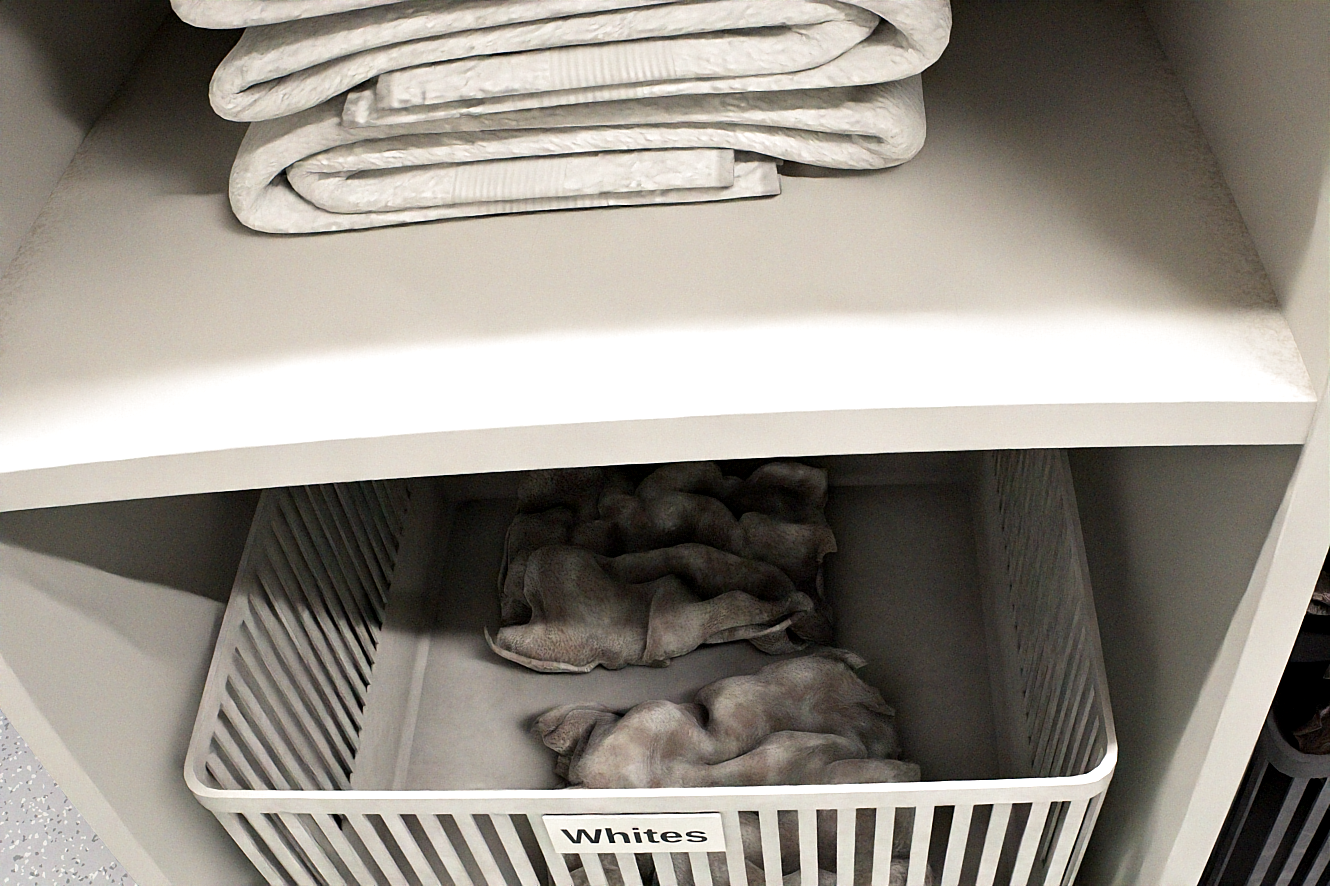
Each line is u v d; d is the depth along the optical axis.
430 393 0.384
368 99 0.395
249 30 0.408
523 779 0.835
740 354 0.387
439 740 0.855
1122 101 0.465
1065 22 0.503
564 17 0.382
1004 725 0.840
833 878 0.749
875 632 0.891
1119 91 0.470
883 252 0.413
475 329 0.400
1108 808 0.695
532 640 0.850
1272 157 0.385
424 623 0.907
